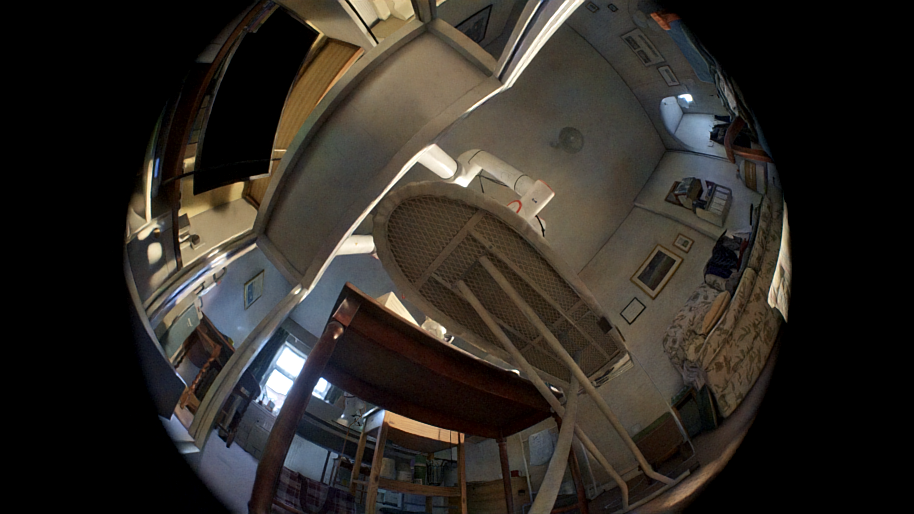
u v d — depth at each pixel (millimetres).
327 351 347
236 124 287
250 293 1519
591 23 817
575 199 2309
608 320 624
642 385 1140
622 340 700
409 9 355
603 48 1136
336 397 2593
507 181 729
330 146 405
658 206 1791
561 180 2211
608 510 225
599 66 1409
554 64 1517
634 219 2210
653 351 1232
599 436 1155
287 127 772
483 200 448
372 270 2692
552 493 113
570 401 338
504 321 638
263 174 563
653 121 1612
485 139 2023
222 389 161
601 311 601
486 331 654
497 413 808
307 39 297
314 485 292
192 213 424
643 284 1696
